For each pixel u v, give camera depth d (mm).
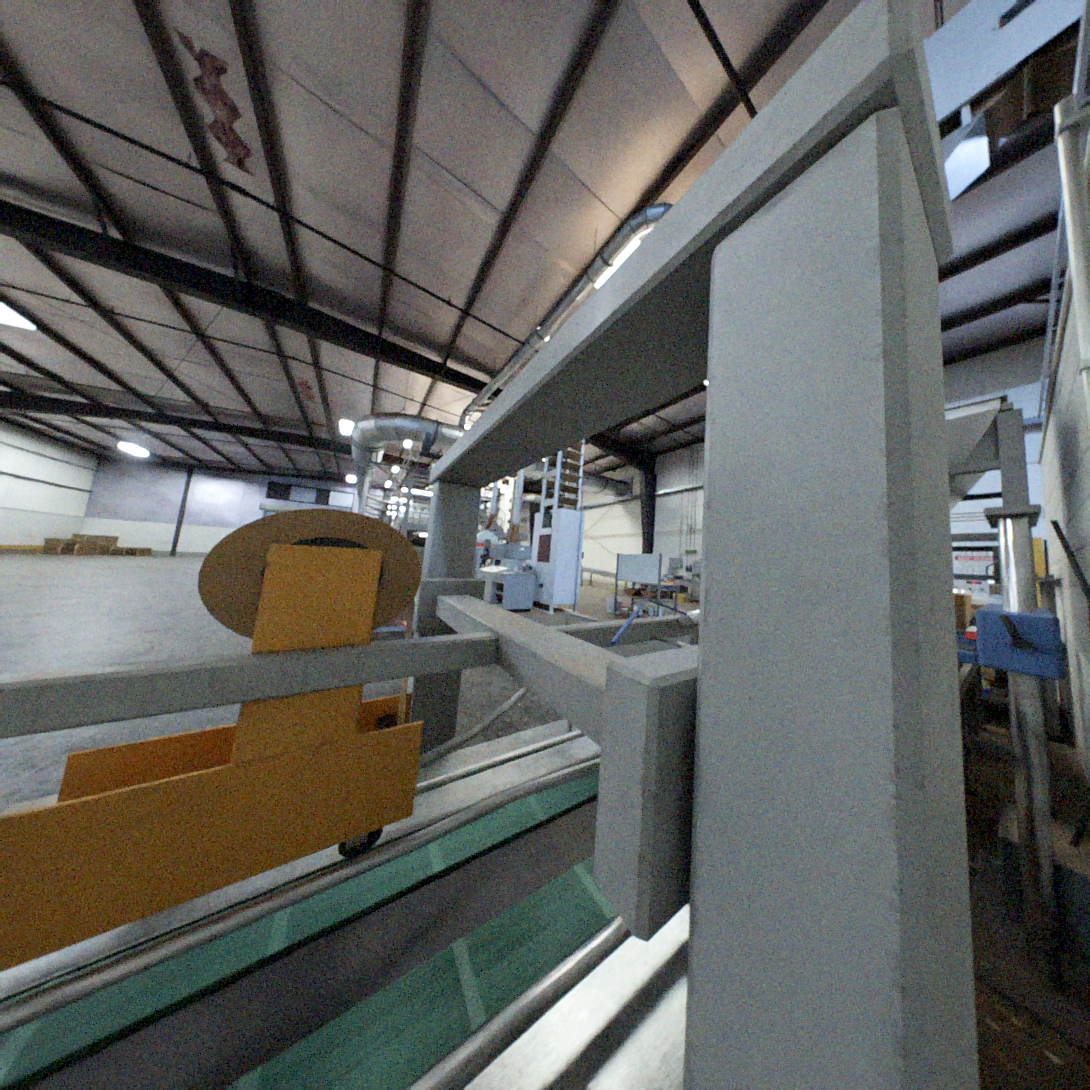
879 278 109
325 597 303
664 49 2954
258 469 19644
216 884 255
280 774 279
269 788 275
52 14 2981
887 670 96
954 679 138
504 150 3784
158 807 240
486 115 3501
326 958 339
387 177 4174
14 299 6340
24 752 1239
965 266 4550
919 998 85
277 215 4791
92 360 8381
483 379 8573
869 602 101
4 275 5779
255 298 6007
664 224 190
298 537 307
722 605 141
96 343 7676
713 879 129
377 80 3325
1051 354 5412
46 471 13721
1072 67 1755
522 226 4627
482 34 2954
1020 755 735
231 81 3418
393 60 3182
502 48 3020
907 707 93
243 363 8583
